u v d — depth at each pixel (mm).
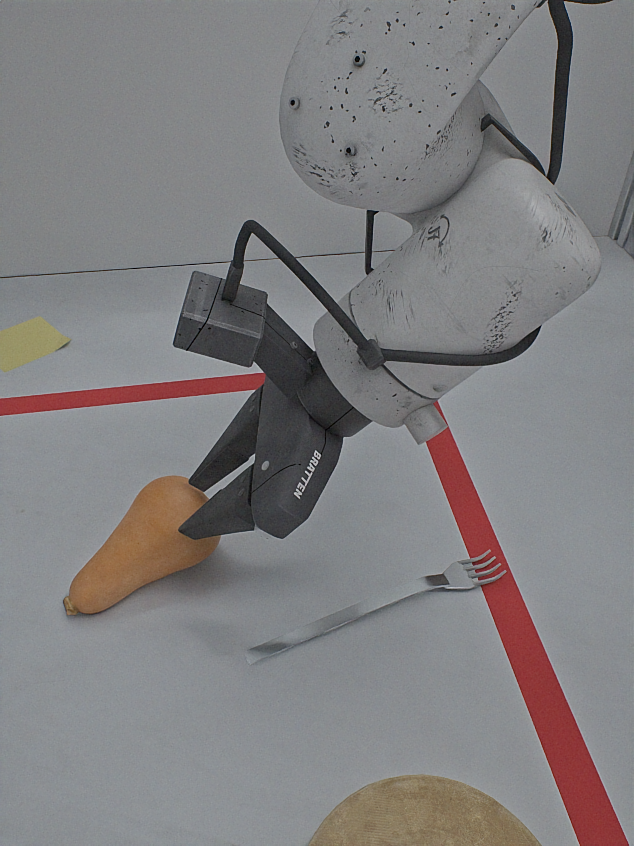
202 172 800
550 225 290
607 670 454
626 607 491
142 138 764
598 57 789
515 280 300
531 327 325
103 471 590
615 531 545
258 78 744
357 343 327
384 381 341
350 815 360
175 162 787
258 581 505
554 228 290
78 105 732
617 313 793
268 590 499
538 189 295
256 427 441
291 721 426
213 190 815
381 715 429
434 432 356
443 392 355
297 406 388
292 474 361
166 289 824
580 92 812
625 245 910
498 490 577
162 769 404
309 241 878
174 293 817
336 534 540
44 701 434
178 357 718
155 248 850
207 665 454
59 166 769
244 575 509
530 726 425
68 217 808
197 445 616
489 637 472
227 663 455
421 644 467
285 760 408
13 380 686
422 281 318
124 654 459
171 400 664
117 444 616
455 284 310
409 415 361
